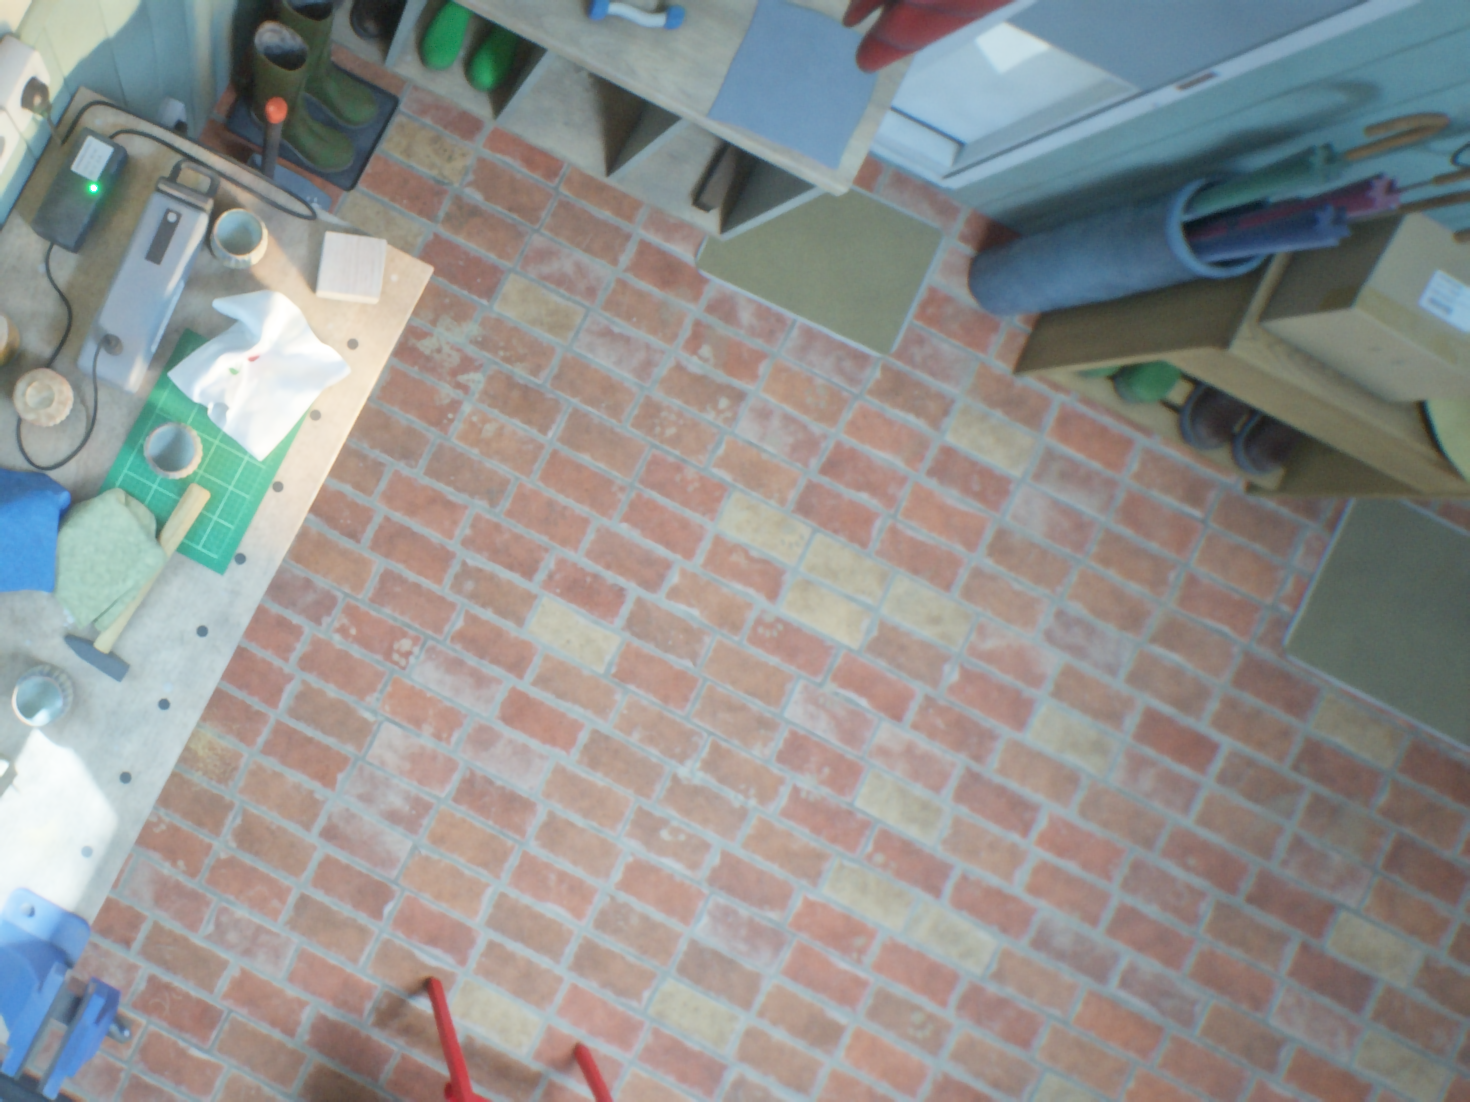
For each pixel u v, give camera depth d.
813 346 2.103
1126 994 2.042
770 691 2.071
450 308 2.108
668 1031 2.042
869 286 2.102
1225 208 1.615
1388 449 1.702
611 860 2.056
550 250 2.113
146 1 1.339
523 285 2.111
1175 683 2.070
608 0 1.627
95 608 1.180
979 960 2.046
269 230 1.226
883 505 2.088
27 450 1.215
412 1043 2.040
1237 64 1.455
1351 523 2.077
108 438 1.215
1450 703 2.060
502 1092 2.035
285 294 1.223
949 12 1.085
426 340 2.104
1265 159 1.620
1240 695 2.070
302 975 2.047
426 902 2.054
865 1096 2.034
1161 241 1.671
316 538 2.088
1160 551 2.084
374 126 2.120
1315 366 1.627
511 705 2.071
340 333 1.220
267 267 1.224
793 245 2.104
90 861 1.193
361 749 2.068
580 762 2.065
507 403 2.099
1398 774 2.061
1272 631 2.074
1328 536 2.085
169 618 1.205
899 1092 2.034
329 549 2.086
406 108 2.128
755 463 2.092
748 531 2.086
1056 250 1.875
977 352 2.102
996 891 2.052
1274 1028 2.040
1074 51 1.583
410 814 2.061
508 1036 2.041
